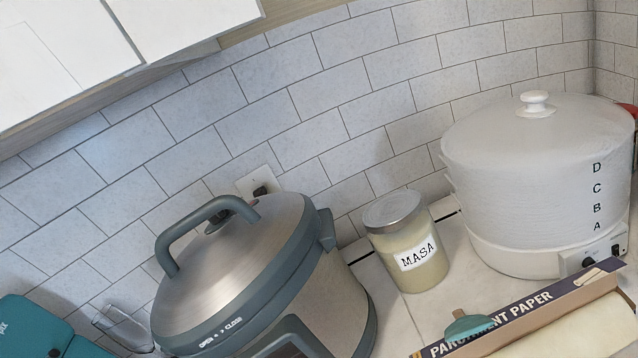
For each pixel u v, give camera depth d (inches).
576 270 22.41
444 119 25.78
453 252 25.89
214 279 9.87
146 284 14.42
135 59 4.75
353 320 17.51
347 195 24.18
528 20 23.75
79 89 3.93
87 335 11.82
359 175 23.88
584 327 18.97
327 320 15.27
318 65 16.28
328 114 19.06
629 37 25.38
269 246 11.58
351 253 26.23
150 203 12.50
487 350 17.83
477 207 24.01
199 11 5.40
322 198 22.73
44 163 6.70
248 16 6.63
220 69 11.84
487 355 18.13
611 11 24.85
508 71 26.26
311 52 15.37
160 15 4.63
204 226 16.39
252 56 12.81
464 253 25.79
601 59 29.54
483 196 24.91
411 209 19.21
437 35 20.39
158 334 8.70
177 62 7.56
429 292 23.29
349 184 23.73
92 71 3.99
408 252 20.11
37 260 7.93
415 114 23.81
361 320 18.38
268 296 11.39
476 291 23.34
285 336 11.92
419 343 20.60
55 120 4.61
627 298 20.43
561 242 21.42
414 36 19.37
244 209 11.35
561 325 18.96
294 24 13.39
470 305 22.56
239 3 6.14
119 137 9.28
